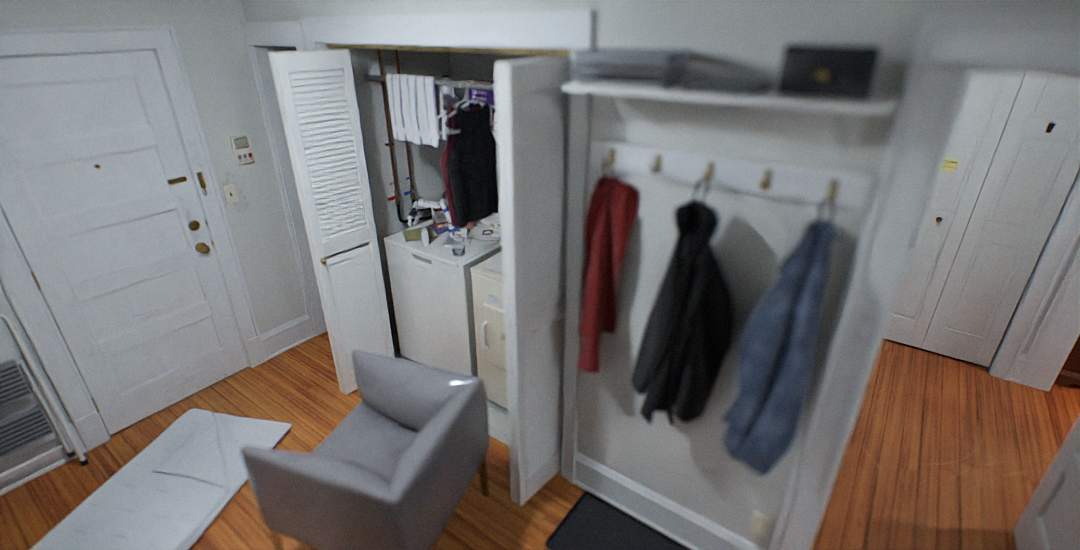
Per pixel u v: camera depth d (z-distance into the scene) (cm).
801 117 145.3
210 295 320.8
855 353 157.3
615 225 188.9
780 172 152.0
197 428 292.9
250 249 333.9
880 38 128.7
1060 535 196.9
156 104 273.6
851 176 141.4
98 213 265.3
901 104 128.5
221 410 315.0
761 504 199.9
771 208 158.8
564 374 238.4
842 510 245.7
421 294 319.5
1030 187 297.4
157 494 252.5
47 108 240.8
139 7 257.8
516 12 184.8
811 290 147.3
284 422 304.8
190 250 305.0
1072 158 283.0
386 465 211.1
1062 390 321.4
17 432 253.3
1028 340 319.1
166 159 283.6
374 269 314.3
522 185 184.6
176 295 306.0
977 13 116.9
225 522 244.3
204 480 257.5
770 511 198.5
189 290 311.2
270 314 356.6
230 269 325.0
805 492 184.5
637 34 164.7
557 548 229.5
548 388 238.6
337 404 318.5
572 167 195.4
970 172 311.1
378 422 234.9
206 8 281.0
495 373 302.4
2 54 222.7
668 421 213.3
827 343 163.0
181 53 276.9
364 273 310.0
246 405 318.8
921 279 345.8
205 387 332.8
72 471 273.4
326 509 183.8
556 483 262.2
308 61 250.3
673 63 145.7
